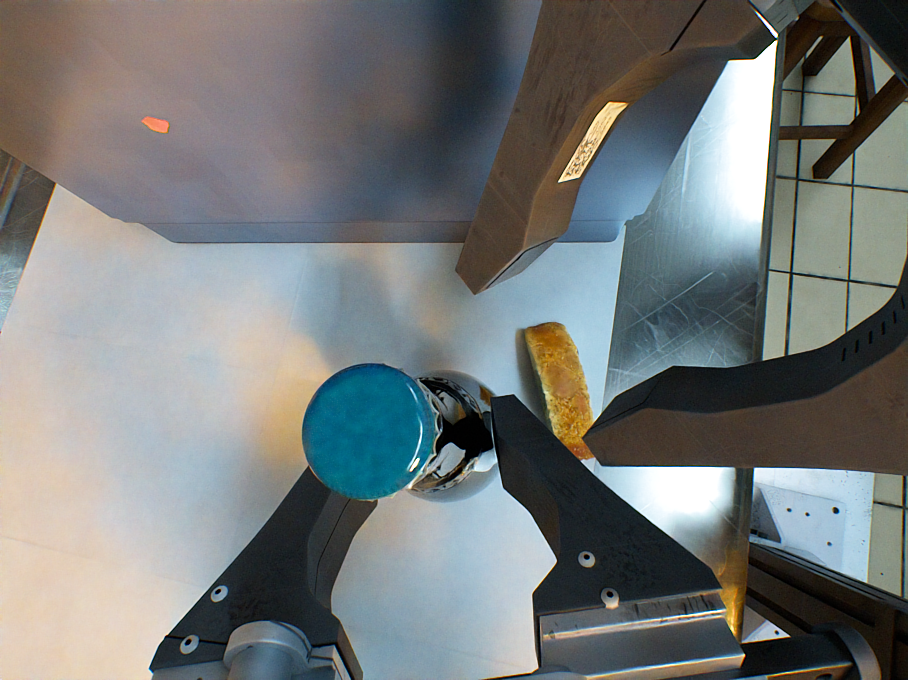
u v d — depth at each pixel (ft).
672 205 1.110
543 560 0.984
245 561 0.411
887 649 1.056
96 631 1.041
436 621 0.980
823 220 3.865
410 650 0.974
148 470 1.102
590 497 0.428
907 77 0.239
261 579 0.395
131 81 0.652
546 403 0.947
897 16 0.234
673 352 1.043
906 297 0.278
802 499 2.044
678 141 0.722
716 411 0.327
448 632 0.974
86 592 1.060
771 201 1.095
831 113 4.038
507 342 1.081
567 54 0.303
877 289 3.718
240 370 1.129
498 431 0.513
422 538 1.015
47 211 1.269
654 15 0.269
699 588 0.349
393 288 1.133
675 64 0.318
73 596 1.061
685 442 0.346
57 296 1.215
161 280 1.196
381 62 0.602
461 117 0.692
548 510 0.455
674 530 0.973
